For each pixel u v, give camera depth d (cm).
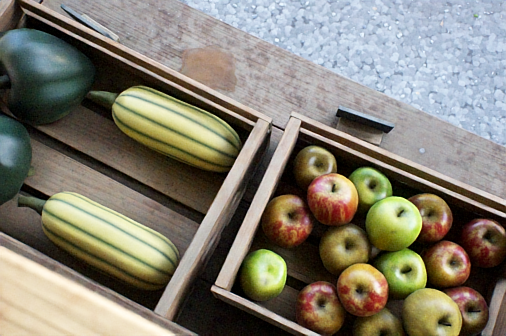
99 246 75.4
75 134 88.0
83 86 84.5
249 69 93.0
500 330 72.7
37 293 24.6
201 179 86.3
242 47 94.2
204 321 81.3
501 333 72.1
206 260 82.5
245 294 78.2
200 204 85.2
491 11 195.9
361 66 189.0
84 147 87.4
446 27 193.8
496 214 79.8
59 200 77.7
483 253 78.6
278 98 91.6
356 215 83.3
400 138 90.1
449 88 187.3
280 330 81.2
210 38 94.5
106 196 85.2
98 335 24.1
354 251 77.7
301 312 76.1
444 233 79.8
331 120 90.7
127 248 75.4
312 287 77.0
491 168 88.9
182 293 75.3
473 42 192.3
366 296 72.8
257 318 81.6
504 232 79.5
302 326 76.7
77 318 24.3
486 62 190.3
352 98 91.9
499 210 78.0
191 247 73.3
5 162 76.3
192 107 83.4
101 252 75.5
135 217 84.4
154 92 83.6
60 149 88.3
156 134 81.3
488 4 196.6
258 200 75.3
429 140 90.1
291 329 71.7
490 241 79.2
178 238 83.6
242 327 81.2
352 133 88.6
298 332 71.0
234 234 85.0
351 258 77.6
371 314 73.6
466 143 90.0
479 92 187.1
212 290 71.9
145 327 24.3
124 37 94.2
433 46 191.7
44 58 79.5
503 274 79.3
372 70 188.7
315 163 82.0
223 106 81.5
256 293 76.2
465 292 77.0
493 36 193.1
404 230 74.7
